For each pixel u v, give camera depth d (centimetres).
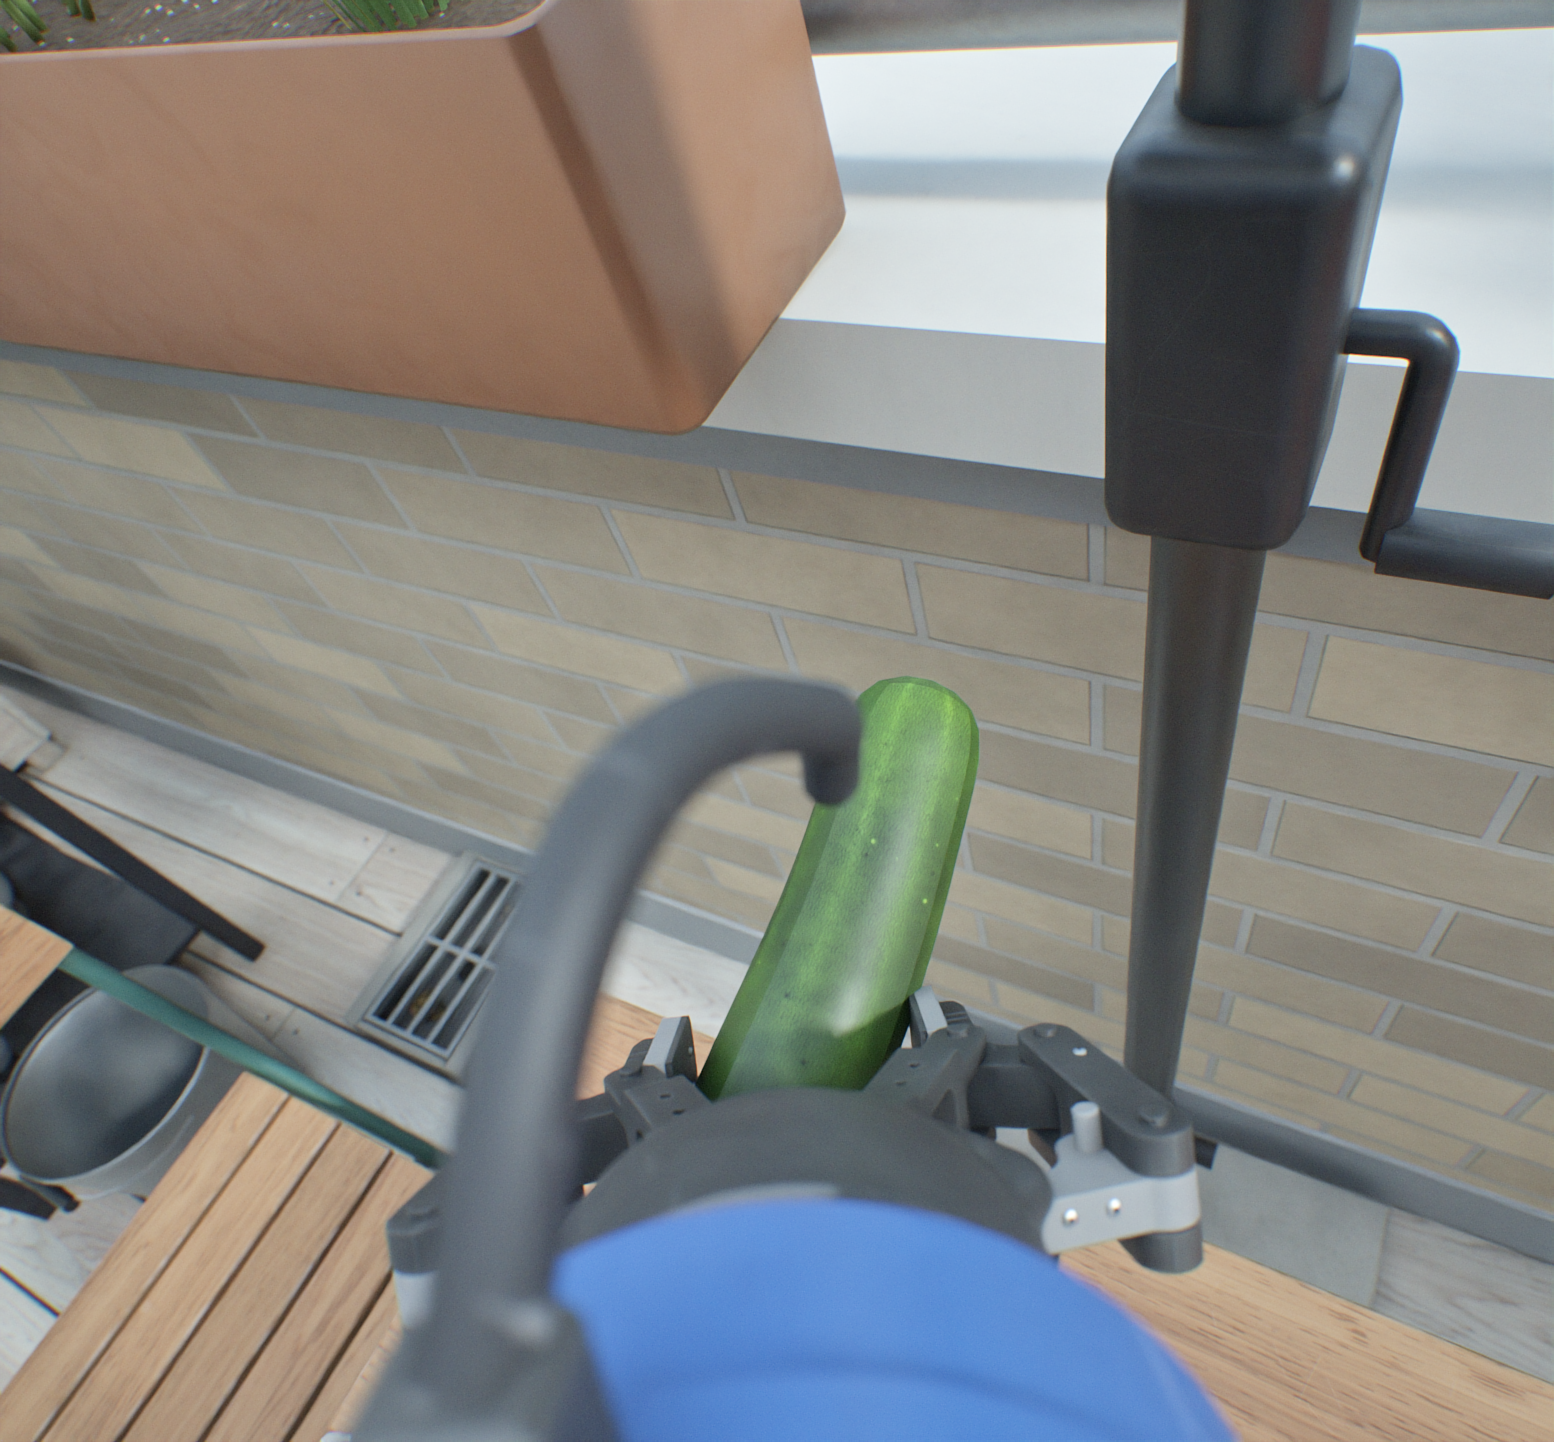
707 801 102.4
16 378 93.3
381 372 46.8
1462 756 54.1
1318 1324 44.0
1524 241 38.1
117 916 151.7
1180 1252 17.1
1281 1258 101.8
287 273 43.6
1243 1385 43.3
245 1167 85.7
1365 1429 41.6
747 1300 7.8
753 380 48.9
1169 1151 17.0
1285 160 22.6
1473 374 34.6
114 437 94.3
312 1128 86.6
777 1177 11.8
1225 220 23.7
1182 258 24.8
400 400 69.1
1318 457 29.2
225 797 178.7
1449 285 37.5
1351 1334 43.6
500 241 36.7
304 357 48.4
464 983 146.1
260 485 89.3
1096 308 41.0
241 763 174.7
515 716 106.3
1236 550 33.3
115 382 85.7
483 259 37.8
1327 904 70.3
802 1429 6.3
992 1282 8.6
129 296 50.5
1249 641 38.1
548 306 38.5
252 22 43.1
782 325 45.5
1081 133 49.7
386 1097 138.4
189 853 172.5
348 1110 94.9
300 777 164.6
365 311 43.5
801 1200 11.2
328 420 76.0
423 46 31.3
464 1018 142.8
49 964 76.4
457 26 36.8
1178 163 23.6
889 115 55.1
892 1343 7.4
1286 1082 96.5
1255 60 22.2
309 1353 75.8
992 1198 13.1
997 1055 22.6
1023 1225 13.2
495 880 151.7
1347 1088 91.9
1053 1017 108.7
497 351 42.0
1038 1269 9.1
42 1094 125.4
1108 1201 17.0
